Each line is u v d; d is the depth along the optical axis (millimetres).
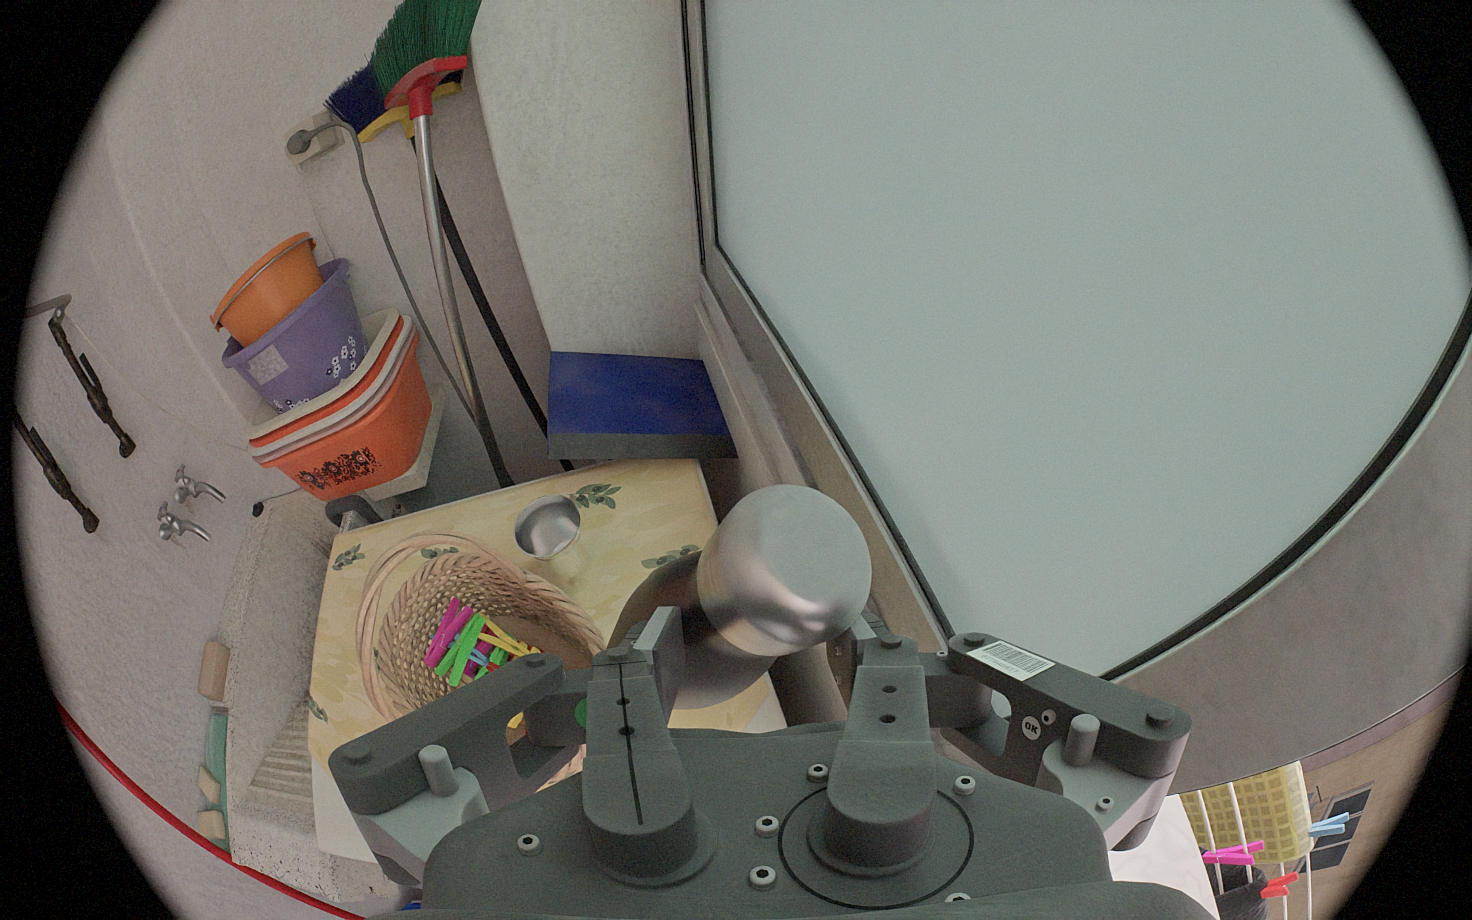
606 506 527
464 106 483
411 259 626
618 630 191
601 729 54
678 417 601
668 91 429
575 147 445
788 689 709
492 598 406
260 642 447
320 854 219
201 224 306
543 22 314
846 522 111
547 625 411
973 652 81
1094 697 53
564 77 375
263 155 331
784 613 94
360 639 190
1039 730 59
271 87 258
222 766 229
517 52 330
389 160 483
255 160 325
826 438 309
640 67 396
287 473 518
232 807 190
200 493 423
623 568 472
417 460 676
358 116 378
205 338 368
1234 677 54
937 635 212
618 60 381
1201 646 66
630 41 367
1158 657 83
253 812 212
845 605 99
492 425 963
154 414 300
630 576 466
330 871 209
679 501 531
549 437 500
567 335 636
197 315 340
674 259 607
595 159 466
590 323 636
